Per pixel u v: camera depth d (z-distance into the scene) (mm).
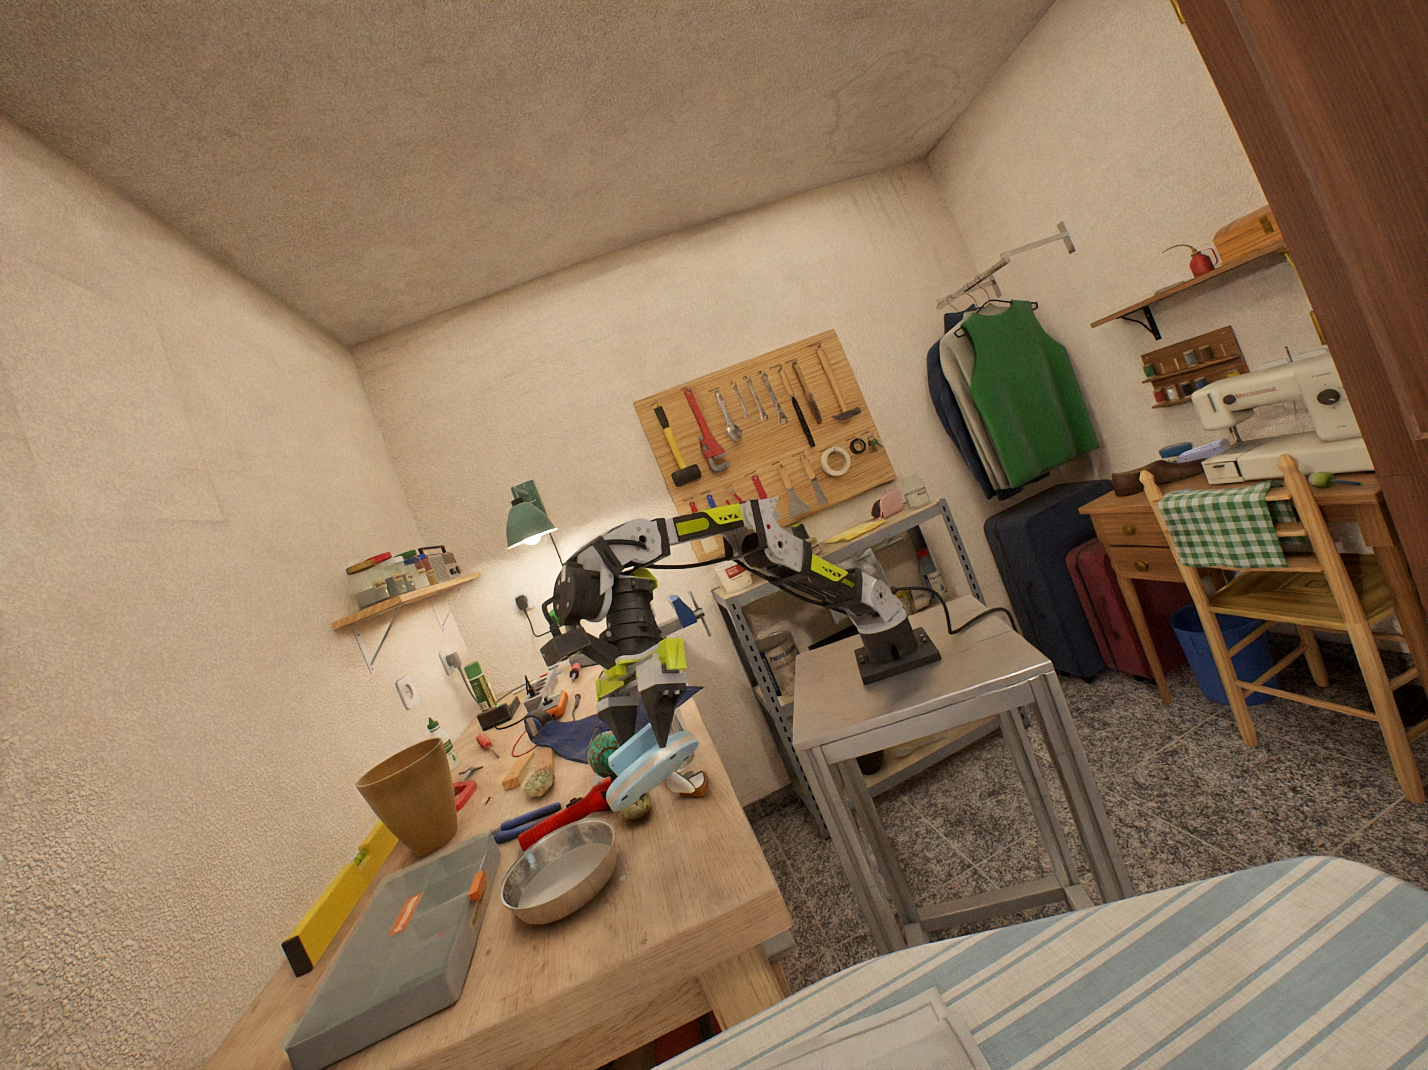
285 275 1410
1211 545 1228
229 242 1212
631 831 689
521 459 1986
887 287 2226
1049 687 747
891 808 1777
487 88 1119
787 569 842
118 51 754
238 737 781
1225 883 341
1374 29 683
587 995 466
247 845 716
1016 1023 316
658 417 1986
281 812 800
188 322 1041
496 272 1873
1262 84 816
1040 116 1738
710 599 2050
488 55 1042
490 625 1937
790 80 1479
